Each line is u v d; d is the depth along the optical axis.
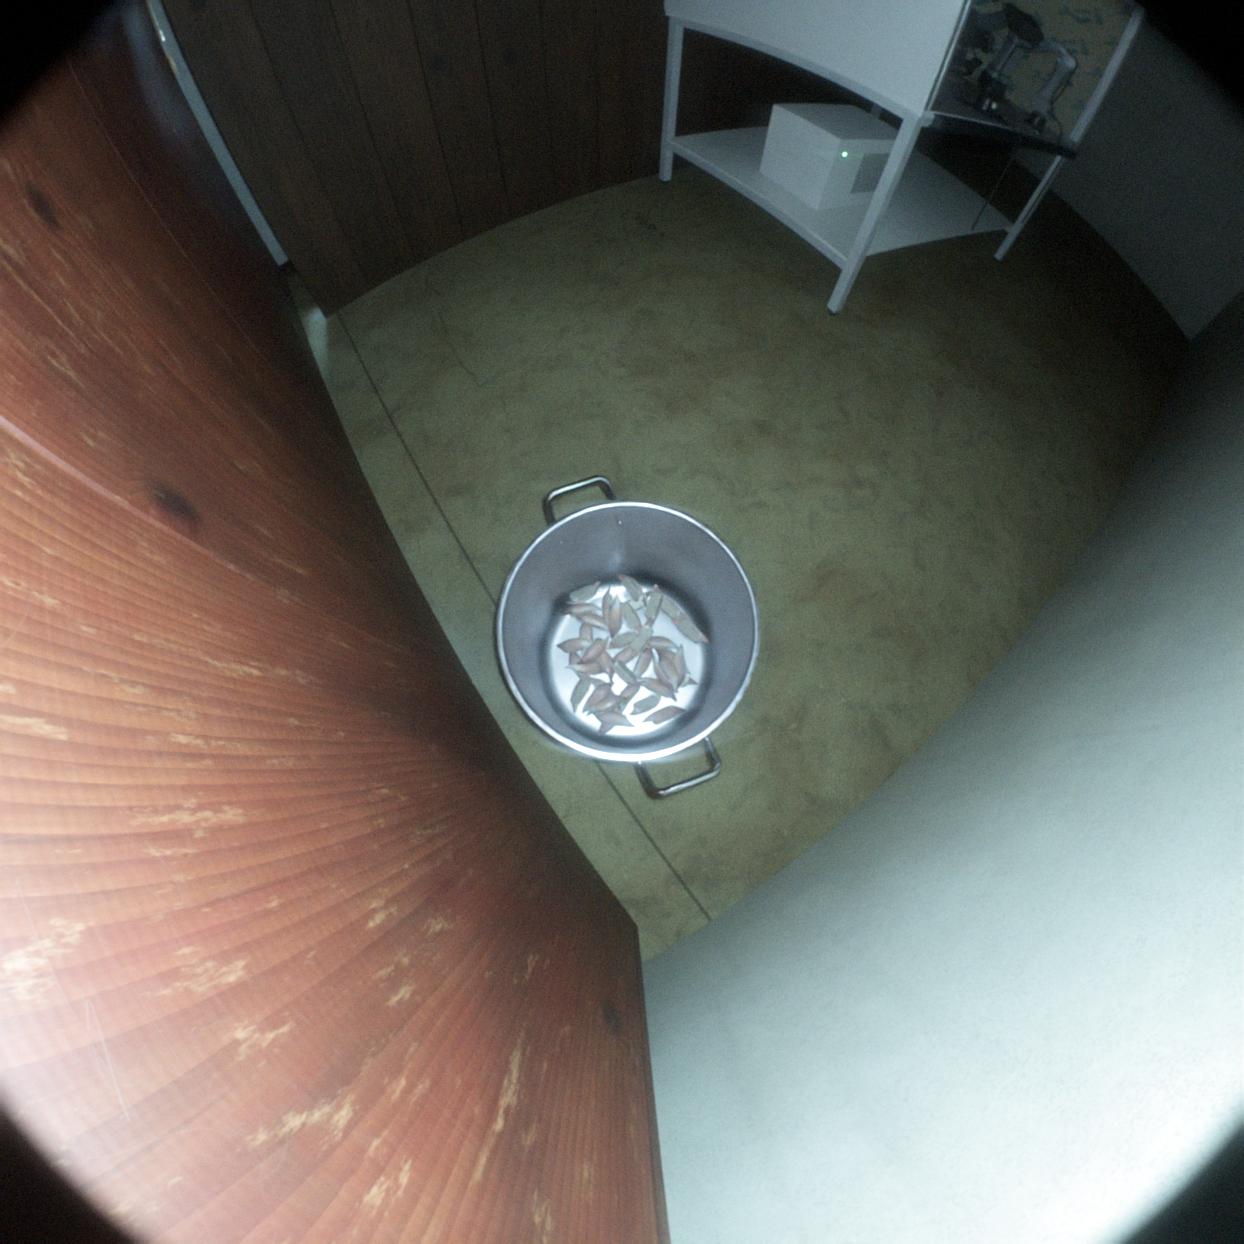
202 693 0.226
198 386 0.380
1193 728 0.329
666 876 0.989
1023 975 0.300
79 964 0.060
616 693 1.075
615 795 1.030
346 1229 0.058
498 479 1.197
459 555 1.150
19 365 0.103
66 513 0.147
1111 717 0.518
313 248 1.088
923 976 0.413
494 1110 0.197
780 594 1.138
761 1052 0.459
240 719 0.253
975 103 0.657
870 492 1.208
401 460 1.210
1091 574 0.998
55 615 0.124
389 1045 0.180
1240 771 0.213
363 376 1.283
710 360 1.295
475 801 0.606
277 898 0.191
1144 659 0.532
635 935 0.880
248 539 0.385
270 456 0.543
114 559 0.184
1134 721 0.458
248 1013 0.120
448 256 1.415
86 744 0.120
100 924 0.081
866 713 1.075
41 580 0.119
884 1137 0.228
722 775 1.043
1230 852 0.170
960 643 1.116
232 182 0.942
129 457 0.224
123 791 0.131
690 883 0.986
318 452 0.818
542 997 0.376
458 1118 0.170
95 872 0.093
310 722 0.341
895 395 1.291
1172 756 0.339
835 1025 0.432
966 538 1.186
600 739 1.043
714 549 0.797
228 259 0.655
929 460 1.240
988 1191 0.105
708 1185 0.266
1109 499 1.250
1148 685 0.479
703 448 1.224
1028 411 1.315
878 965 0.491
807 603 1.134
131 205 0.243
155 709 0.178
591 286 1.365
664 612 1.105
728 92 1.243
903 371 1.317
